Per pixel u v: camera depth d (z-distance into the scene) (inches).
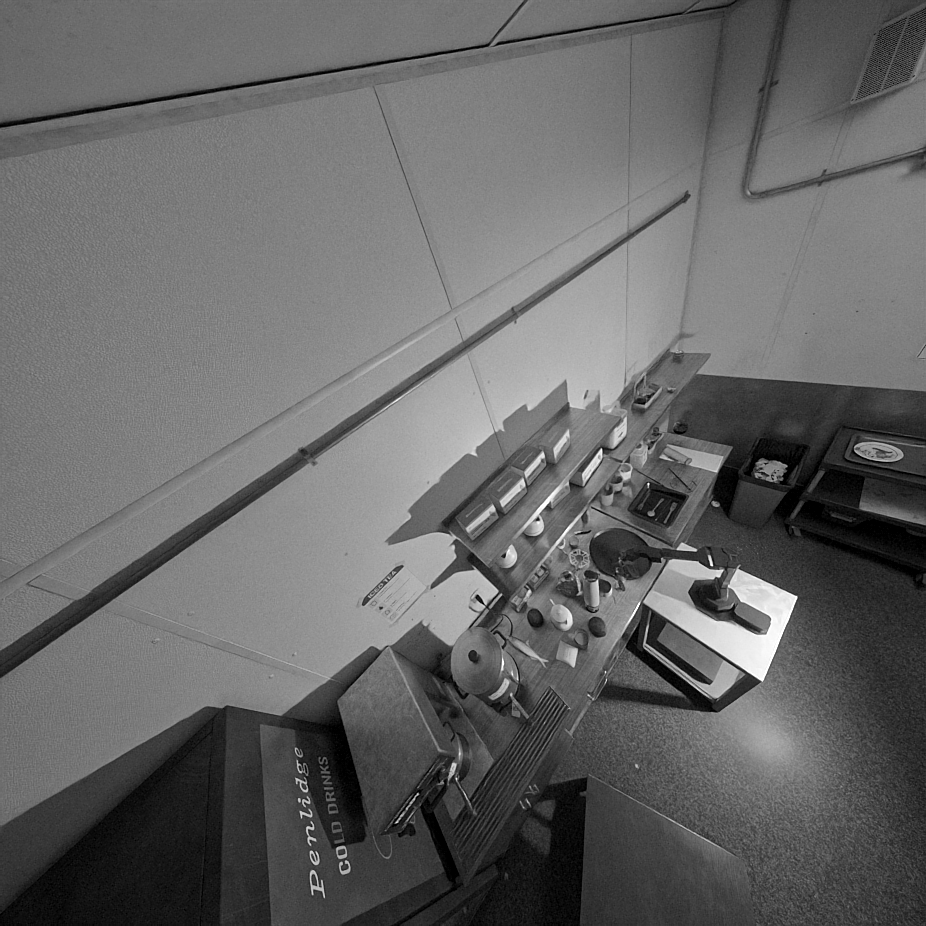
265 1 15.80
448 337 38.17
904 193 51.35
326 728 44.38
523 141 35.95
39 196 17.24
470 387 43.36
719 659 67.44
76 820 28.90
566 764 70.00
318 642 40.72
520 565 52.59
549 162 39.38
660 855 47.80
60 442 20.68
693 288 81.42
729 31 53.79
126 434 22.60
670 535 70.14
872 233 56.05
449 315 37.09
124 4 13.18
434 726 39.30
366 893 31.35
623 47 41.06
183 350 23.09
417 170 29.53
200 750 30.66
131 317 20.90
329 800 35.77
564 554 74.57
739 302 76.23
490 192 35.35
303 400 29.63
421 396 38.45
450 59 28.21
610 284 57.94
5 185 16.49
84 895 24.99
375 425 35.62
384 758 36.65
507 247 39.50
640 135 49.32
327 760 40.03
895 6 43.11
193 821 26.17
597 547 72.66
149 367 22.23
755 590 55.37
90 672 25.88
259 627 34.52
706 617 54.98
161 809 27.82
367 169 26.88
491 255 38.30
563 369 57.10
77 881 25.92
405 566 46.83
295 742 37.73
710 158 64.69
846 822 52.66
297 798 32.53
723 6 51.55
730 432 98.38
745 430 94.55
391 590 46.48
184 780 29.02
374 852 35.81
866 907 46.94
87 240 18.74
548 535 55.12
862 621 70.15
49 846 28.16
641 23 41.06
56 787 27.00
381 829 32.19
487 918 58.38
